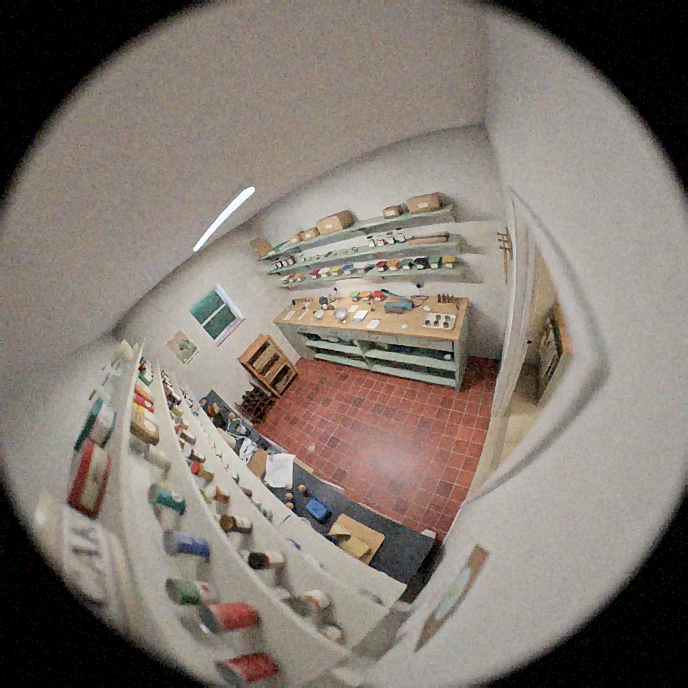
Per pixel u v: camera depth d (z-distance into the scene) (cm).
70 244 13.6
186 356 233.9
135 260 59.4
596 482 5.5
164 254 95.9
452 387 225.1
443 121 68.6
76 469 12.7
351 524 92.5
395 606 46.3
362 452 215.3
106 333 127.0
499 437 161.4
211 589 18.0
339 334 260.1
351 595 30.0
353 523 92.6
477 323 208.3
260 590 19.8
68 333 36.4
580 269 14.2
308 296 342.1
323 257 241.8
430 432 200.8
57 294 17.5
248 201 126.4
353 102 33.8
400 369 264.3
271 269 312.4
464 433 183.0
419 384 250.1
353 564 54.9
